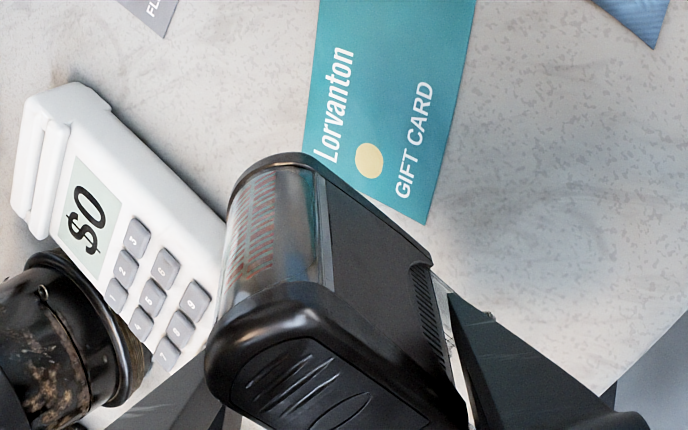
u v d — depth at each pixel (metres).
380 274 0.138
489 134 0.170
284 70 0.213
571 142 0.150
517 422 0.091
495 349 0.111
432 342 0.143
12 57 0.330
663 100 0.119
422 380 0.123
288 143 0.232
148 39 0.251
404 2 0.163
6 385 0.315
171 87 0.259
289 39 0.204
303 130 0.223
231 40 0.222
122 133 0.282
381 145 0.201
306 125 0.220
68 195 0.305
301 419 0.130
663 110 0.120
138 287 0.303
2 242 0.462
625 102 0.129
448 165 0.187
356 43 0.185
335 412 0.127
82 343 0.349
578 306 0.175
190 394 0.134
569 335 0.182
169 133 0.276
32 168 0.308
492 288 0.198
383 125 0.196
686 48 0.103
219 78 0.237
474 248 0.196
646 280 0.151
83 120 0.280
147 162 0.277
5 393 0.314
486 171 0.178
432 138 0.185
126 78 0.275
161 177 0.275
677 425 0.718
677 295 0.144
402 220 0.213
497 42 0.150
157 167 0.278
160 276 0.278
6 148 0.388
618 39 0.119
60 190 0.309
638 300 0.157
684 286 0.141
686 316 0.642
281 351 0.118
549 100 0.148
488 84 0.160
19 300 0.345
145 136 0.288
